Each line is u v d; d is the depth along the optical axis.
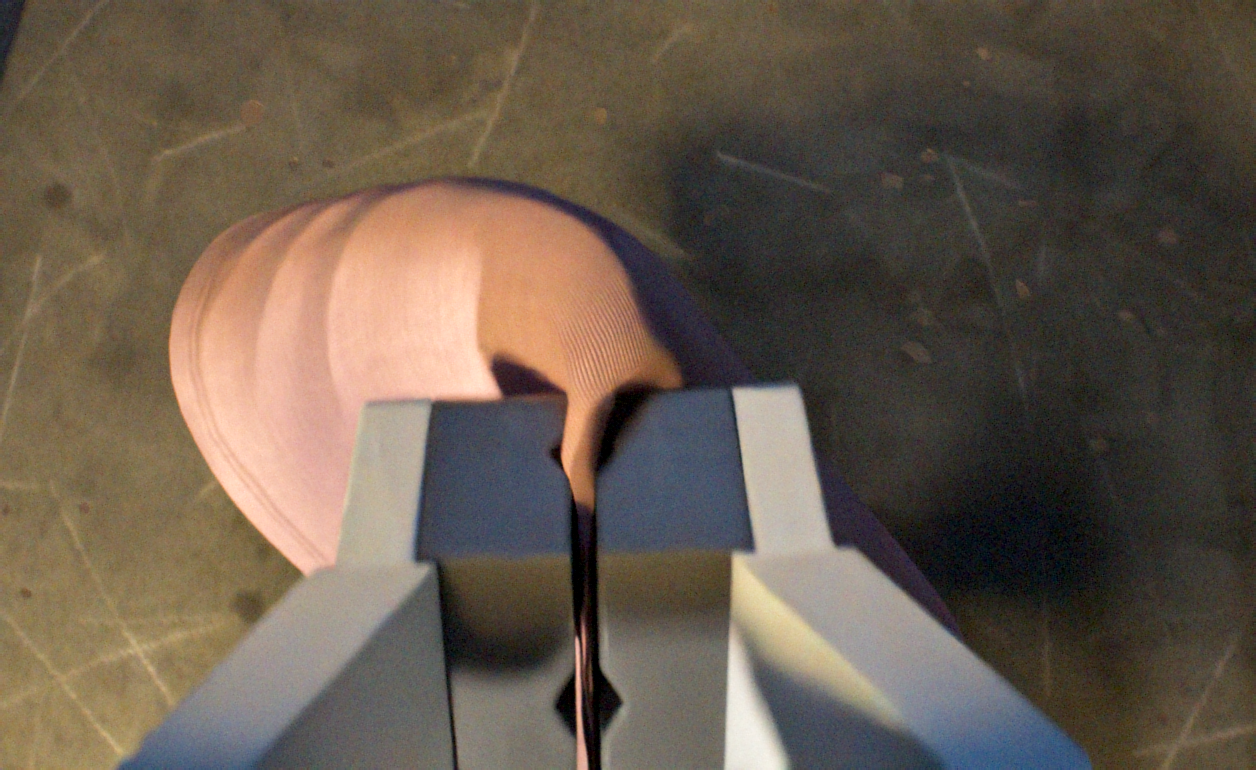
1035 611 0.283
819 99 0.306
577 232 0.108
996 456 0.290
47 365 0.293
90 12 0.311
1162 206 0.302
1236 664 0.281
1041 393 0.293
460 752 0.093
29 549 0.285
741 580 0.087
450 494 0.092
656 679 0.091
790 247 0.299
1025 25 0.311
